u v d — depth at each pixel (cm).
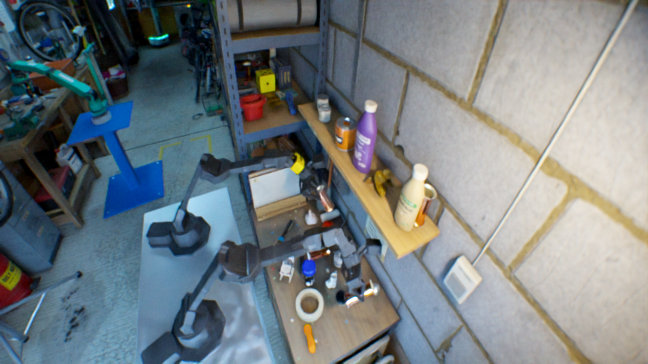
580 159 32.1
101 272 180.4
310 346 79.7
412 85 63.3
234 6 83.7
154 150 298.6
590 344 34.0
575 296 35.5
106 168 268.0
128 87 429.0
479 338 57.4
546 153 36.2
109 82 366.6
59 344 140.2
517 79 38.5
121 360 140.8
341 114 104.4
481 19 41.8
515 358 48.1
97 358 139.0
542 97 35.4
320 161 91.5
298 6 94.5
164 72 485.4
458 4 45.3
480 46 43.4
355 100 92.1
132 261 191.1
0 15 197.0
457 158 54.8
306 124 120.7
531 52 35.4
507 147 42.9
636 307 27.9
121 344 147.3
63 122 210.3
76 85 178.3
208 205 123.0
